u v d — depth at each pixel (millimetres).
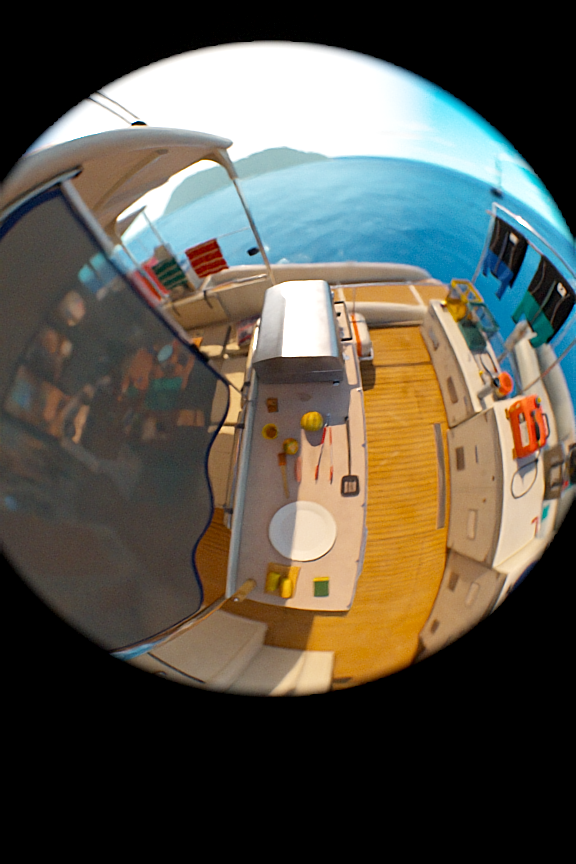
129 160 253
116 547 199
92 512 181
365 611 599
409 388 1599
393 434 1449
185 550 415
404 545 900
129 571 209
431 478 1125
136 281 351
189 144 374
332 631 521
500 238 472
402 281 3303
